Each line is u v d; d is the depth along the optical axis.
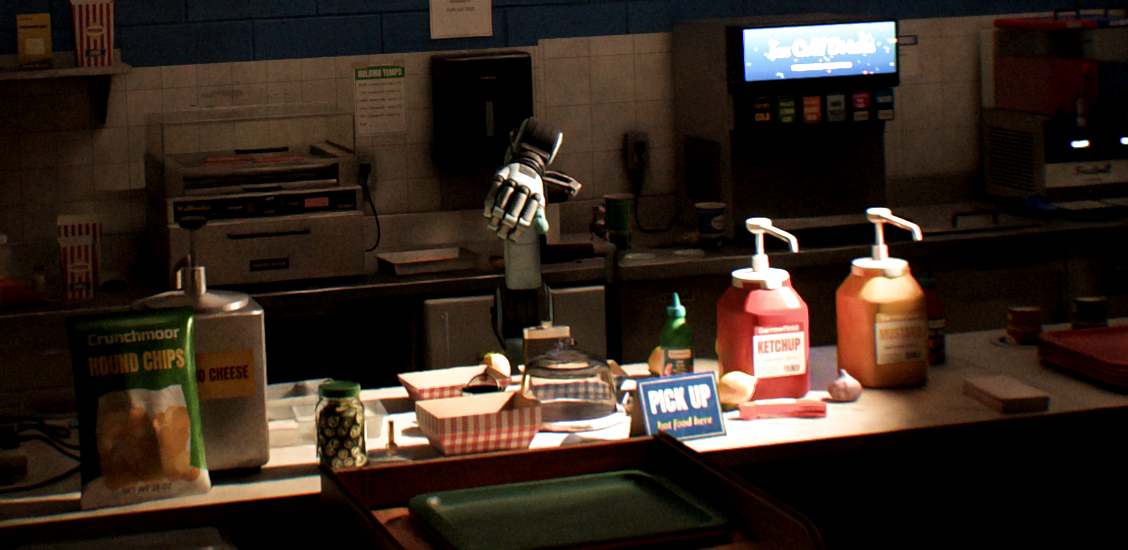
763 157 6.063
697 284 5.825
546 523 2.898
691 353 3.732
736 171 6.043
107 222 6.018
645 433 3.454
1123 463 3.567
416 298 5.646
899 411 3.543
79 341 3.180
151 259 5.870
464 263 5.764
